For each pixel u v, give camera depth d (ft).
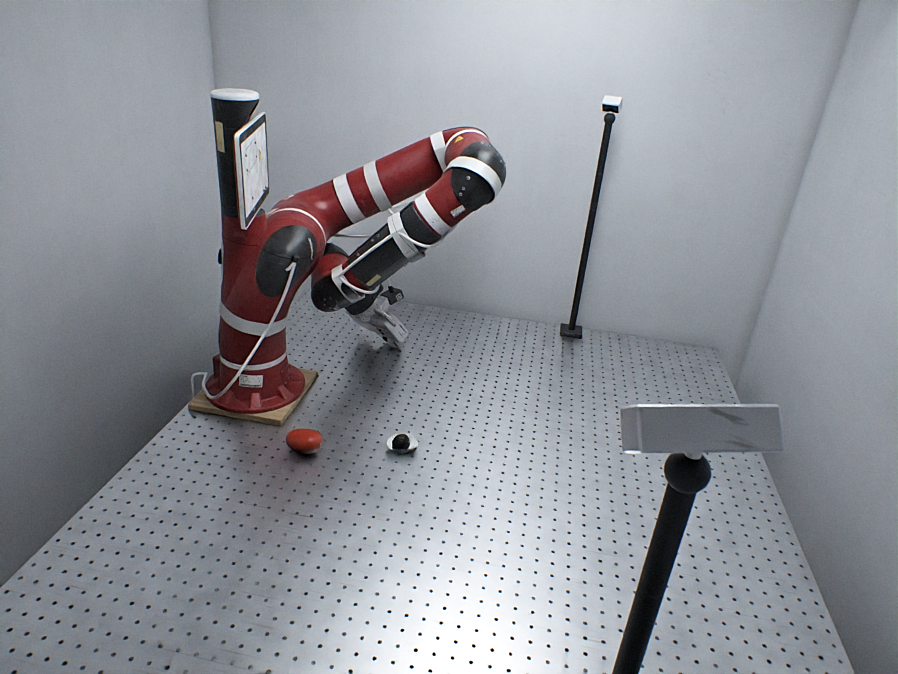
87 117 4.211
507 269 5.923
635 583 3.255
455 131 4.336
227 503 3.562
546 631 2.964
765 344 5.379
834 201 4.480
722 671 2.842
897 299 3.528
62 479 4.479
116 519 3.397
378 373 4.932
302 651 2.786
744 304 5.652
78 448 4.598
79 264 4.336
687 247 5.529
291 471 3.840
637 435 1.201
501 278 5.972
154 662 2.693
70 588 2.992
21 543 4.182
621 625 3.022
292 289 4.054
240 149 3.429
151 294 5.202
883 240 3.762
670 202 5.392
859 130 4.264
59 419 4.363
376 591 3.098
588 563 3.353
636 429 1.206
